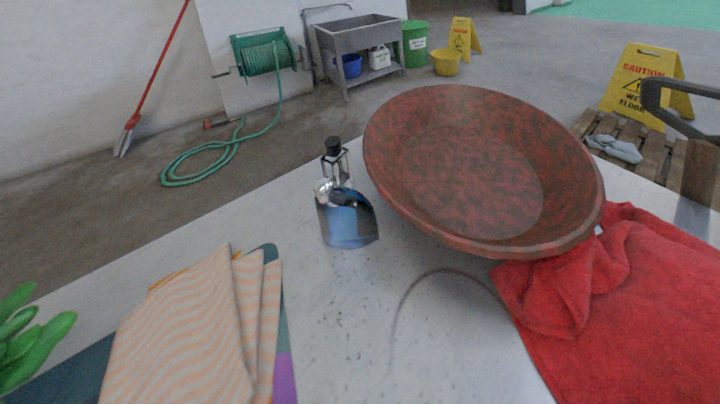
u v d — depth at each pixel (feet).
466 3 21.864
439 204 1.269
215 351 0.785
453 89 2.029
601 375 0.691
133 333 0.846
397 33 6.869
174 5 5.299
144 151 4.735
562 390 0.688
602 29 10.776
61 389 0.757
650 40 8.943
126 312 0.934
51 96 4.419
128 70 4.975
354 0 7.904
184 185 3.849
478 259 1.024
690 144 1.140
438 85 2.056
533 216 1.176
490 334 0.812
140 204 3.561
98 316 0.928
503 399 0.689
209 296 0.930
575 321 0.767
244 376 0.717
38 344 0.730
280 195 1.398
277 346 0.814
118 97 4.927
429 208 1.252
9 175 4.229
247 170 4.067
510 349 0.778
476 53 8.871
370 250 1.086
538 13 15.226
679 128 1.143
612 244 0.914
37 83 4.313
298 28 6.443
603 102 4.985
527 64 7.574
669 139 4.092
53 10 4.340
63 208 3.585
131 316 0.894
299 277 1.005
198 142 4.894
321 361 0.780
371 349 0.798
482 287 0.933
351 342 0.816
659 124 4.205
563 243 0.836
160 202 3.571
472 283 0.947
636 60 4.627
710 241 1.029
